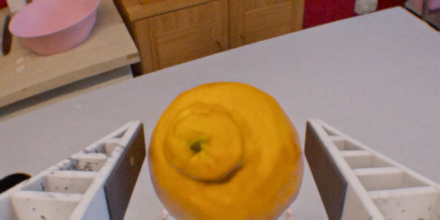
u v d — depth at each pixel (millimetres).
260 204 133
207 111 123
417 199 86
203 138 117
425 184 90
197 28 1002
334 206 104
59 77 750
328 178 111
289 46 672
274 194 133
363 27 722
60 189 101
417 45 671
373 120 519
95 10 821
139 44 957
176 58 1035
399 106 539
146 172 467
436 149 468
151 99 575
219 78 607
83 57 794
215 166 118
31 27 864
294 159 139
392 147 478
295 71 614
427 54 647
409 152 469
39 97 784
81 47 827
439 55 645
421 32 710
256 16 1062
